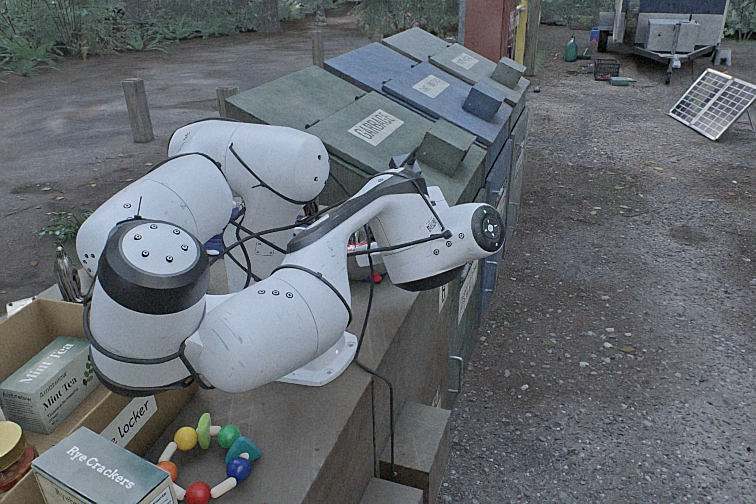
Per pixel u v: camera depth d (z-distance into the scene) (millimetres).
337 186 1679
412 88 2344
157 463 774
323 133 1693
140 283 519
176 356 578
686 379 2354
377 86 2275
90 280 1226
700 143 5293
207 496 702
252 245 865
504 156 2562
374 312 1099
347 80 2263
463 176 1837
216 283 1207
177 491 704
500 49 3894
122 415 732
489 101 2339
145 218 620
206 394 898
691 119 5788
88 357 885
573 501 1836
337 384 915
